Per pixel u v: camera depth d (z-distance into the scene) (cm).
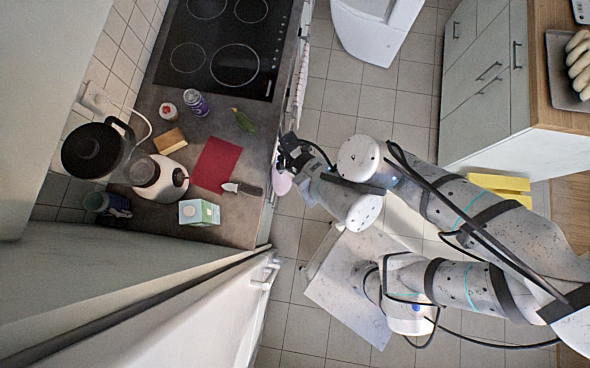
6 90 32.4
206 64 104.6
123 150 59.5
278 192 103.9
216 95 102.3
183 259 48.2
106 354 18.2
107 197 80.9
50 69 37.2
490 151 134.8
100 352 18.3
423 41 214.3
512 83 121.3
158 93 102.4
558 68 105.4
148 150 97.3
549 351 165.0
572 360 163.9
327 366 162.6
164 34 108.3
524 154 131.6
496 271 46.5
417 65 209.4
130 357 19.2
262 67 104.4
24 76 34.1
